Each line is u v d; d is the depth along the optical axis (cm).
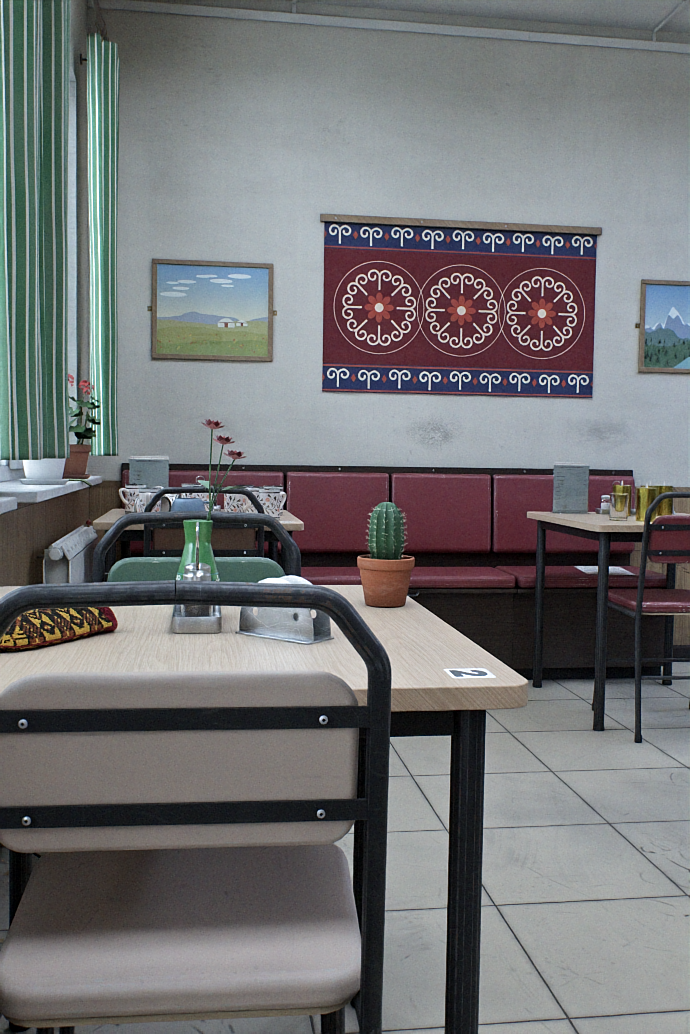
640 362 485.9
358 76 459.4
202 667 111.2
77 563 314.3
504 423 479.6
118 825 90.8
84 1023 97.4
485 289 473.4
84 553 333.0
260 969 99.8
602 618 363.0
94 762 89.9
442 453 476.2
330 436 468.1
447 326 471.9
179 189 451.3
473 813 109.4
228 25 449.8
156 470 397.7
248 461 463.4
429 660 116.9
